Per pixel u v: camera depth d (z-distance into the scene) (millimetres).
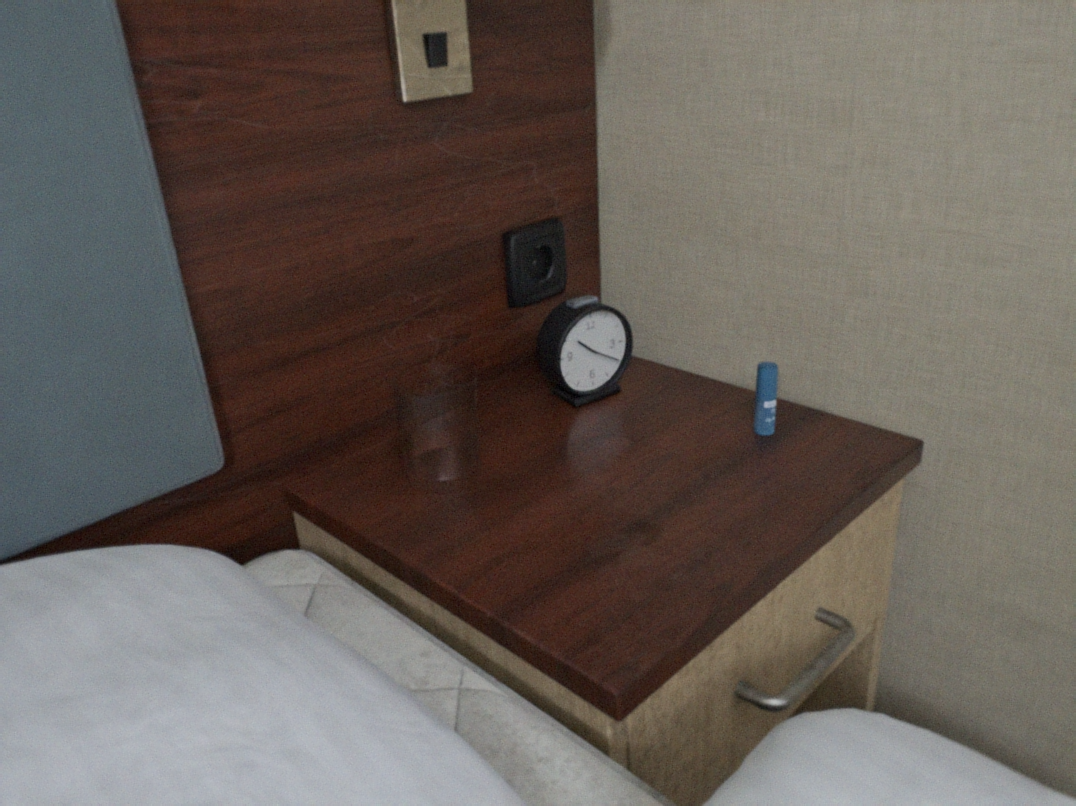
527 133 897
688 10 876
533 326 978
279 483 797
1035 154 704
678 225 972
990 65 706
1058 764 870
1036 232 723
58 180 585
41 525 636
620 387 933
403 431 885
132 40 617
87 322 621
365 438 853
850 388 890
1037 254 728
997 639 870
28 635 404
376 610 641
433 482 787
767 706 669
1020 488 803
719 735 687
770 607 692
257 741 364
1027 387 769
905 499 889
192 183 671
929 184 769
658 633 589
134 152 614
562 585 641
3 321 584
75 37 571
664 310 1027
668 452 812
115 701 364
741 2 834
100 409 644
